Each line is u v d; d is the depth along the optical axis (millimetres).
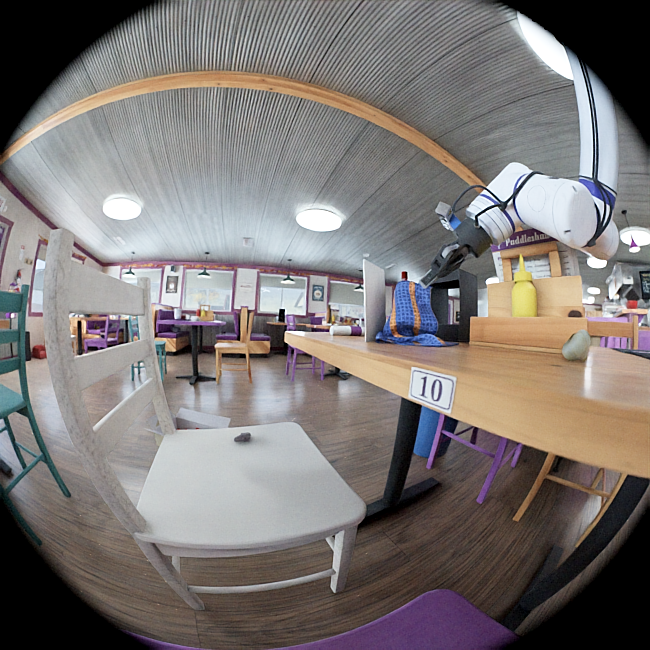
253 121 1302
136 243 3086
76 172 797
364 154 1833
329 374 3048
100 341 1623
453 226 342
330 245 4244
